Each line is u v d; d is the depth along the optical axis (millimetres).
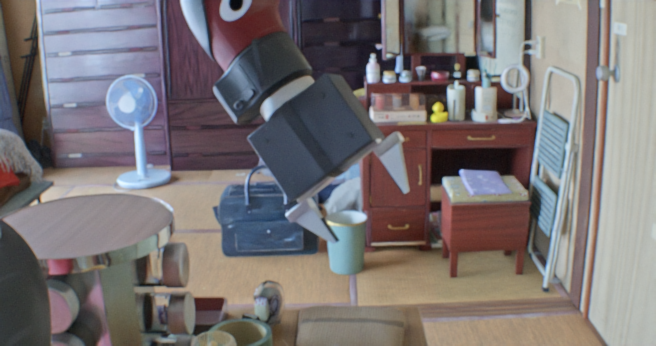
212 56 790
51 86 4708
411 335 1063
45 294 460
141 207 781
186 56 4496
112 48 4636
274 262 3152
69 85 4705
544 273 2841
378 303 2722
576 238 2599
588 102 2430
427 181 3131
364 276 2977
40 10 4560
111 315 694
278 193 3154
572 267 2647
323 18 4424
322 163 748
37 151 4918
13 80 4991
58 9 4549
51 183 3345
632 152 2082
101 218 746
